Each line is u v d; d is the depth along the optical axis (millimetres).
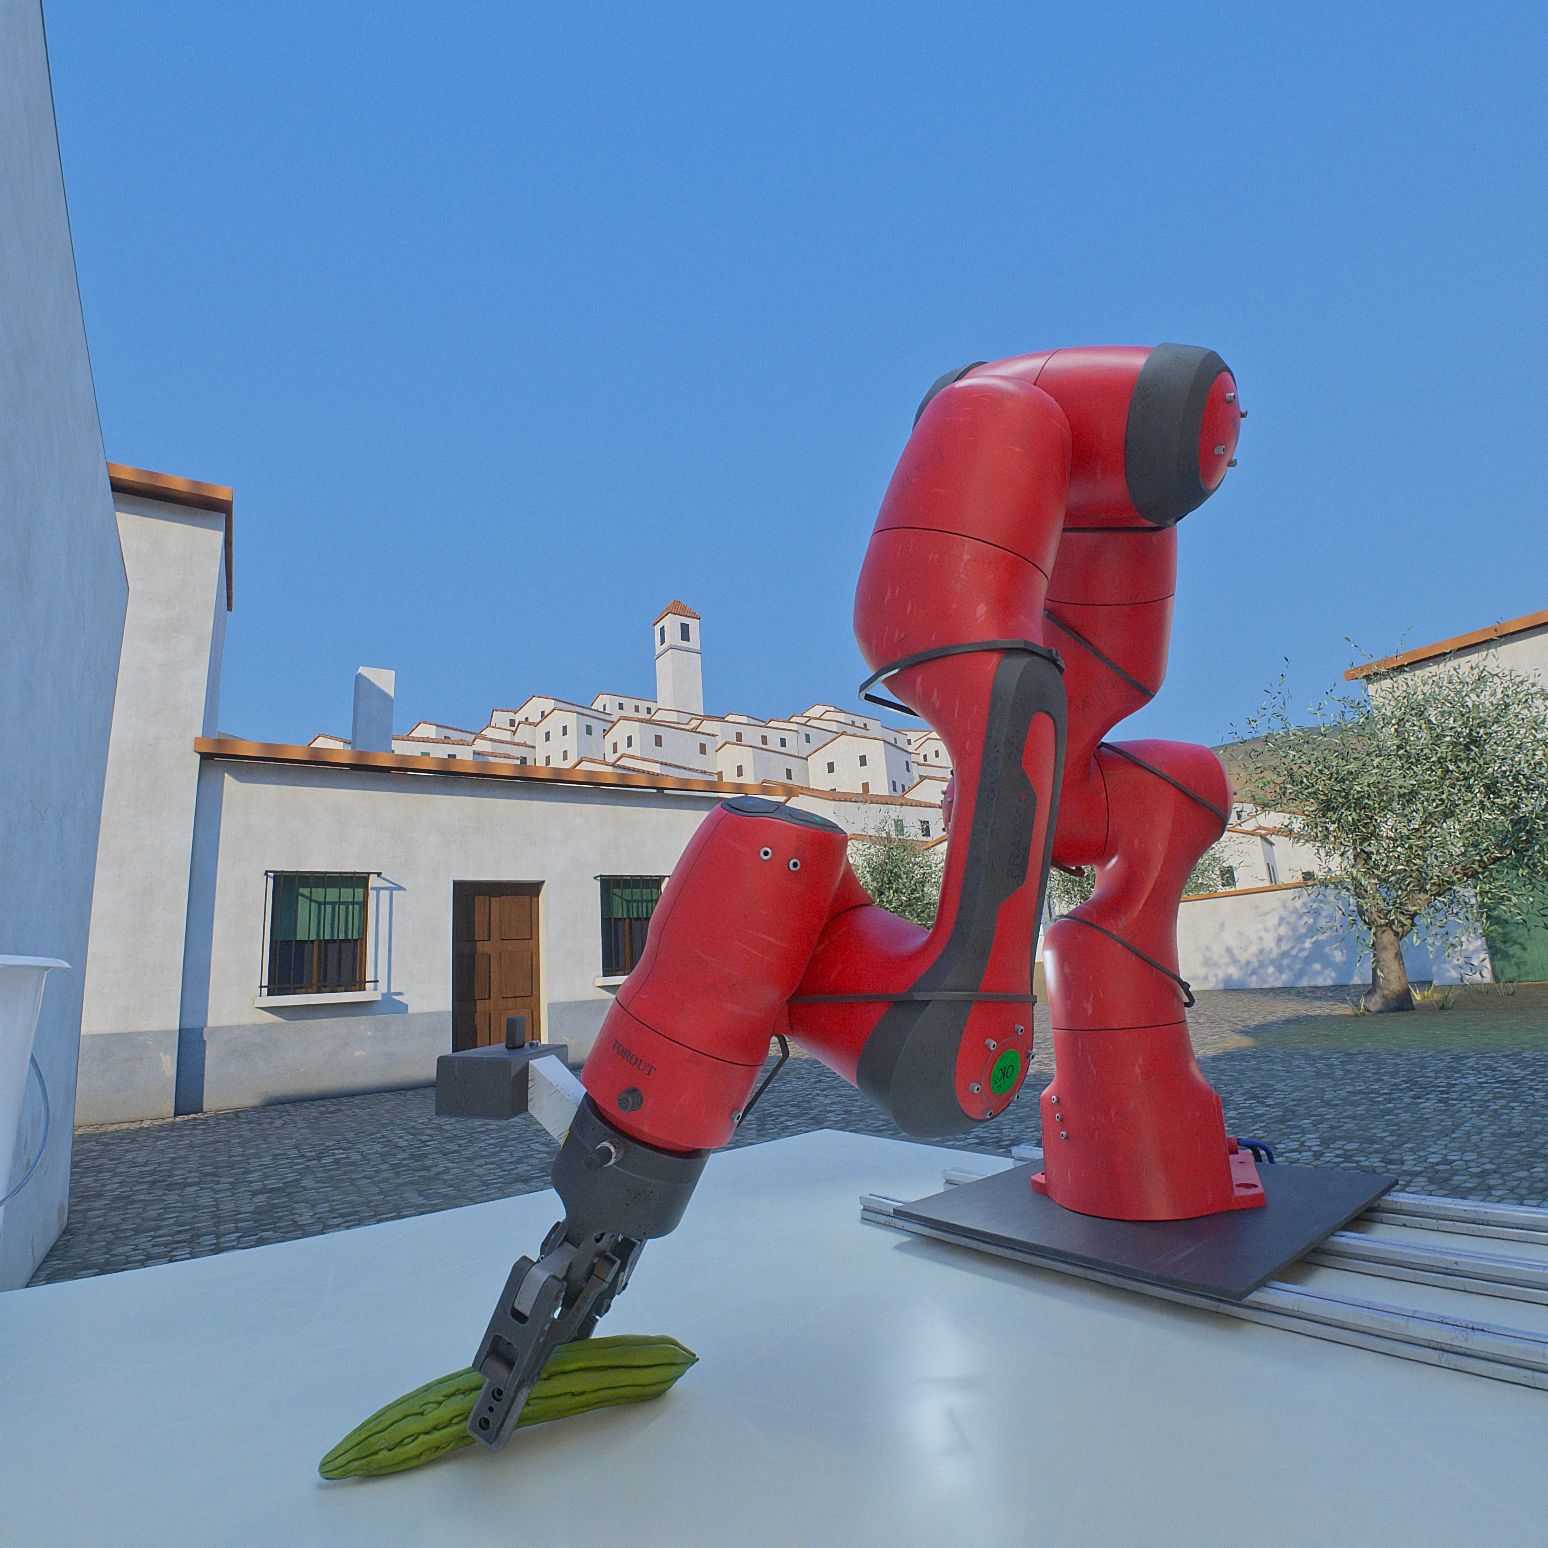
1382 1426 351
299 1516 344
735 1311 555
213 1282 658
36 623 2319
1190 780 677
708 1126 399
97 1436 412
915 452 458
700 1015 396
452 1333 542
